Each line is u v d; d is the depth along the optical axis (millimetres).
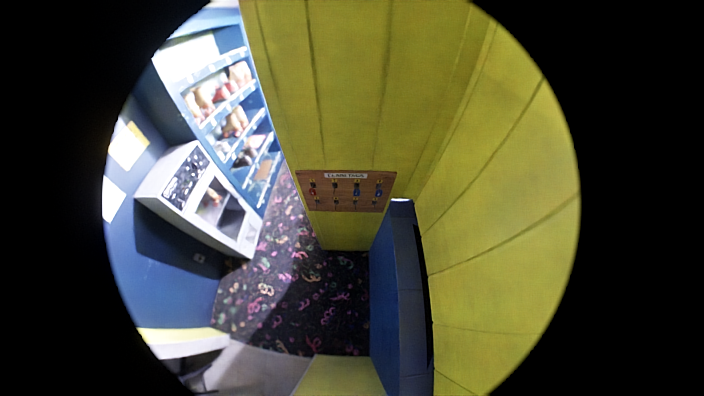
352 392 593
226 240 1292
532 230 208
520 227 236
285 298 1492
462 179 450
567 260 120
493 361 208
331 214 1081
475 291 348
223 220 1633
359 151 630
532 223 206
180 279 1025
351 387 647
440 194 591
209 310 1304
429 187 686
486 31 211
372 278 1425
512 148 250
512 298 224
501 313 241
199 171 966
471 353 288
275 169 2344
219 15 924
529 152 207
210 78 1188
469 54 281
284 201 2166
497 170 304
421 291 679
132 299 532
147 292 675
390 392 516
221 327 1266
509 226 267
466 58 293
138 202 692
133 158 621
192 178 905
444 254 539
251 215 1732
